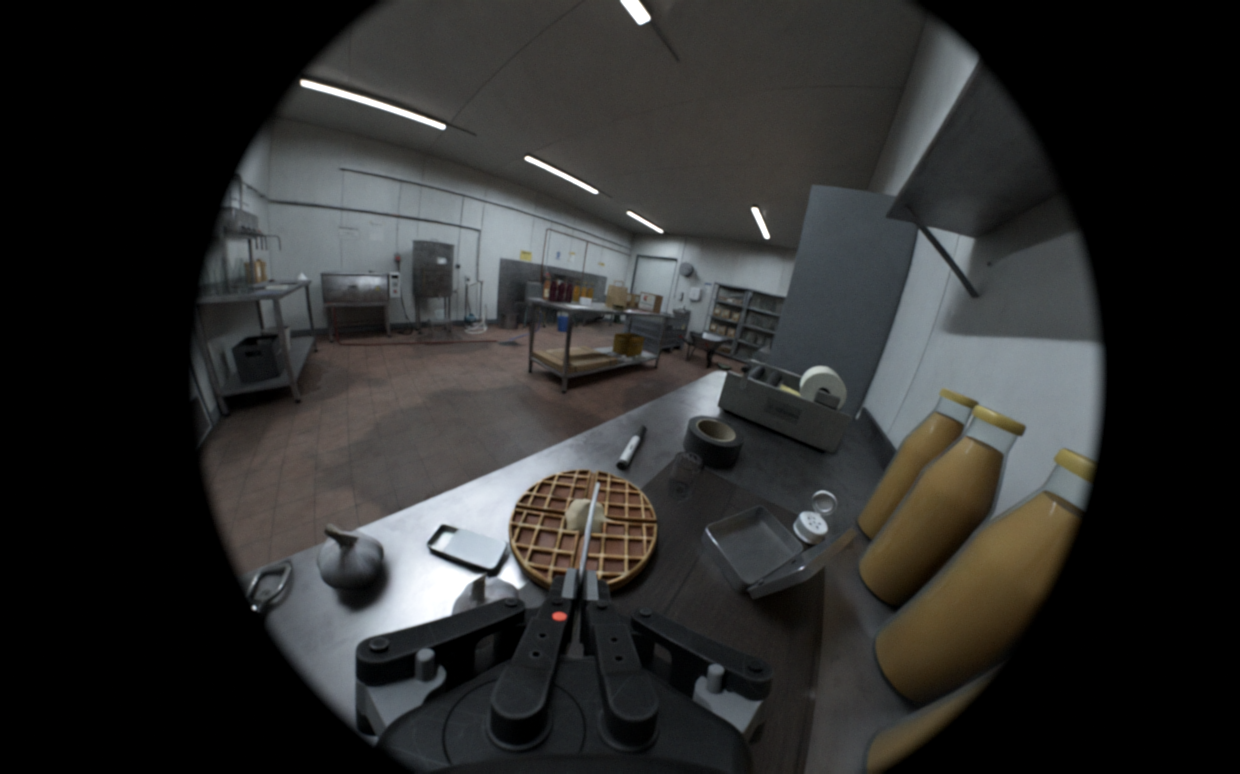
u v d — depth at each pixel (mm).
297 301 2161
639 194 4266
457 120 2113
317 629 93
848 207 799
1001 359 247
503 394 2307
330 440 1124
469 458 1426
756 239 5436
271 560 467
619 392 2933
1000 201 220
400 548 185
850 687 131
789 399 579
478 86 1597
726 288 6371
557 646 56
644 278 7864
